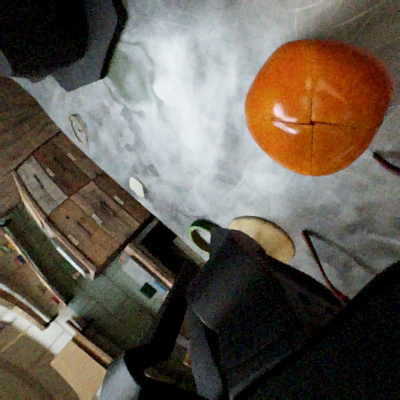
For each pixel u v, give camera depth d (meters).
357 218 0.178
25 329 1.313
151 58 0.192
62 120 0.354
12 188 1.400
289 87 0.107
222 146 0.212
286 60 0.104
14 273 1.401
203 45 0.161
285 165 0.141
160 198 0.335
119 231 1.456
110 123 0.286
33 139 1.450
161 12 0.152
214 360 0.084
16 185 1.435
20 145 1.375
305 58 0.096
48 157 1.460
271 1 0.114
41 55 0.173
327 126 0.105
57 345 1.331
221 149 0.215
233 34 0.143
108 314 1.620
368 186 0.154
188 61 0.176
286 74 0.106
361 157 0.146
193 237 0.336
